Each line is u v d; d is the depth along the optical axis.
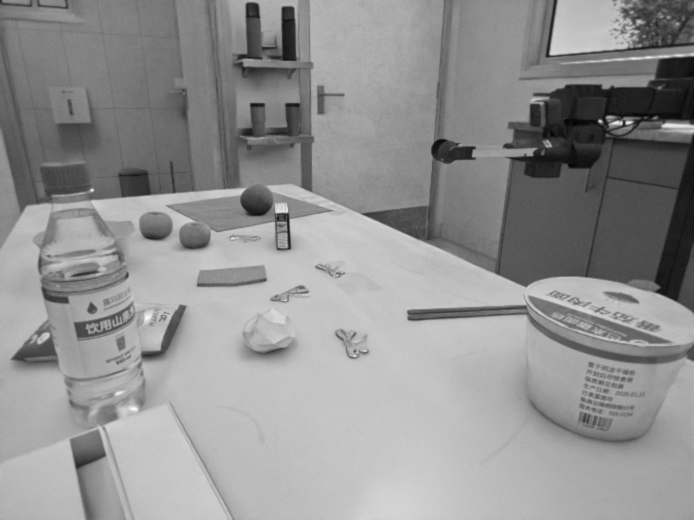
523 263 2.054
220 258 0.806
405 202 3.176
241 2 2.312
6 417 0.405
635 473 0.349
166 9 3.950
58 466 0.287
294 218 1.076
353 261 0.796
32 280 0.705
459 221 3.216
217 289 0.677
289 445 0.374
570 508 0.319
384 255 0.828
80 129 3.923
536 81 2.492
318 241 0.906
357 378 0.465
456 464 0.356
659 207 1.508
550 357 0.384
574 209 1.787
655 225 1.528
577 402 0.377
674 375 0.359
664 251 0.966
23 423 0.397
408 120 2.984
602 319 0.370
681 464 0.358
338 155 2.824
